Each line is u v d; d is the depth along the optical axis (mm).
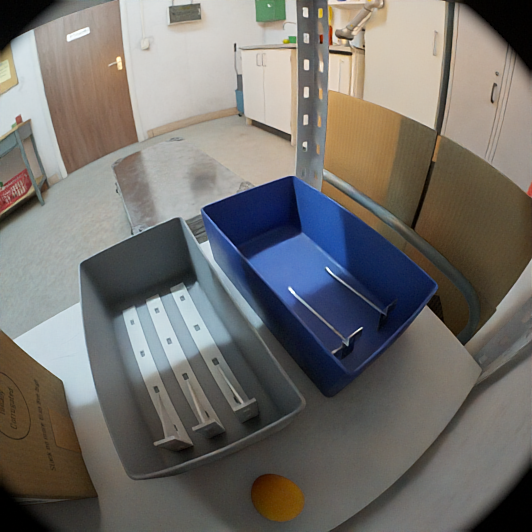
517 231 204
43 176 1825
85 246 1241
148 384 258
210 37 1858
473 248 292
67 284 1057
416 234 362
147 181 939
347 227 328
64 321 318
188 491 180
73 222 1423
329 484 182
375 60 967
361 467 191
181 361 279
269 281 358
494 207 231
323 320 297
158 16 1393
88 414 227
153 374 267
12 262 1207
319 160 407
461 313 349
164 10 1365
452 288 356
